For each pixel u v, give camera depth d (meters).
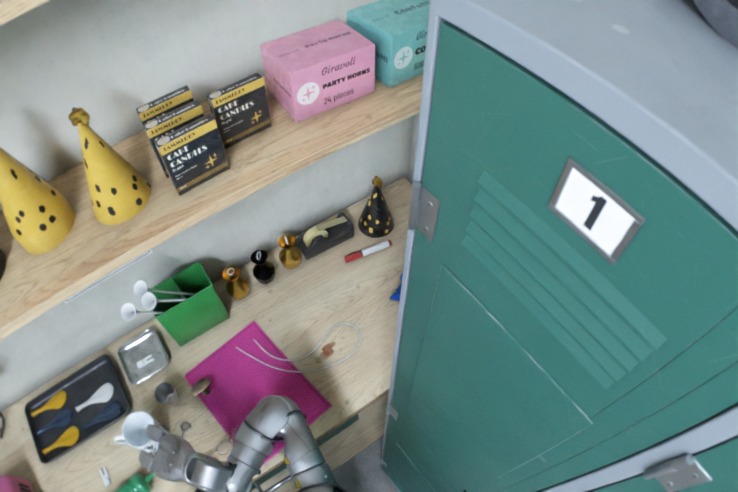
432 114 0.321
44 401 0.941
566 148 0.234
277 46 0.717
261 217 1.124
